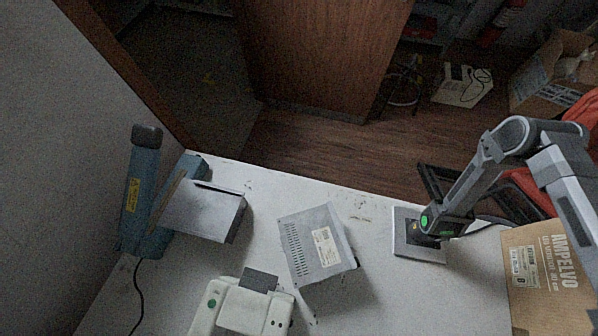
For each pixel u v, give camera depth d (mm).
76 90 528
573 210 263
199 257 644
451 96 1817
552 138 303
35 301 549
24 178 475
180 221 620
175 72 2060
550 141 300
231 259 642
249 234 675
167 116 803
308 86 1568
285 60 1427
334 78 1452
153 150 529
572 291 466
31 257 519
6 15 401
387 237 674
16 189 467
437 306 593
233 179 760
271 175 768
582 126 315
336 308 588
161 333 561
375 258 646
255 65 1569
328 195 735
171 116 822
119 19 2145
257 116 1825
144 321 572
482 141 396
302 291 606
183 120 1800
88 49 532
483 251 658
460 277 625
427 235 582
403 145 1704
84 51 526
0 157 434
